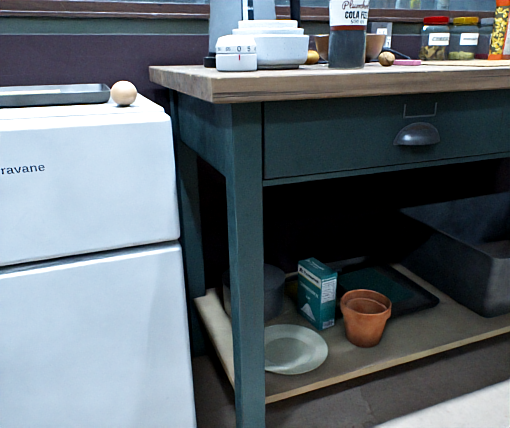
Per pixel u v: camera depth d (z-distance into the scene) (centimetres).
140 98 93.3
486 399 120.3
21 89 97.8
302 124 73.6
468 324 117.1
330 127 75.7
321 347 106.3
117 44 111.7
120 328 80.4
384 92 72.7
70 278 74.1
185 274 130.9
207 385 126.8
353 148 78.7
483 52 153.4
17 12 101.5
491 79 79.8
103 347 80.4
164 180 74.4
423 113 81.8
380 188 156.4
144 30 113.3
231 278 82.8
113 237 74.4
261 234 77.6
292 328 113.7
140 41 113.4
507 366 132.8
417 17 143.0
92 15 107.0
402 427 111.7
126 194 72.9
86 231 72.5
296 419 114.6
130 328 81.1
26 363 76.1
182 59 118.5
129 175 72.1
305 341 110.0
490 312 118.4
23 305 72.7
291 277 124.0
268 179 75.3
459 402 119.4
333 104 74.5
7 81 105.8
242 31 79.2
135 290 79.0
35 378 77.6
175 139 115.3
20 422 79.3
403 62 95.9
